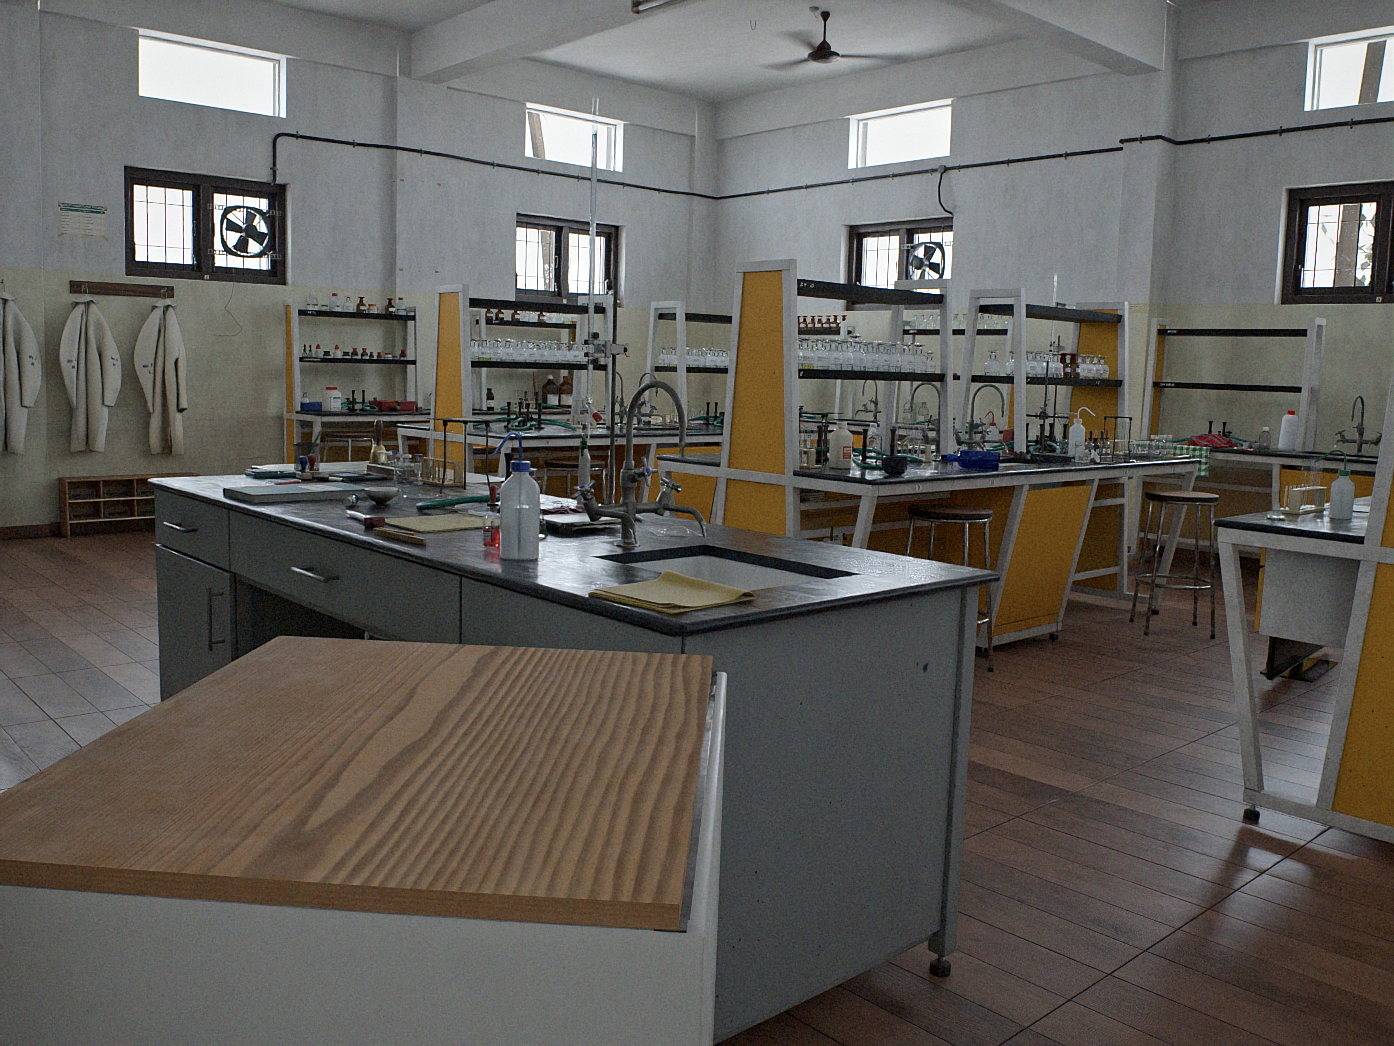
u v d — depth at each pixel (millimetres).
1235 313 7457
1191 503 5373
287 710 1295
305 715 1279
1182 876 2791
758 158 10518
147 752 1140
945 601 2174
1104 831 3068
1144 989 2264
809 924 2013
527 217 9783
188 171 7850
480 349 9239
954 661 2214
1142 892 2700
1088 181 8160
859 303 9958
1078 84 8166
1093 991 2251
